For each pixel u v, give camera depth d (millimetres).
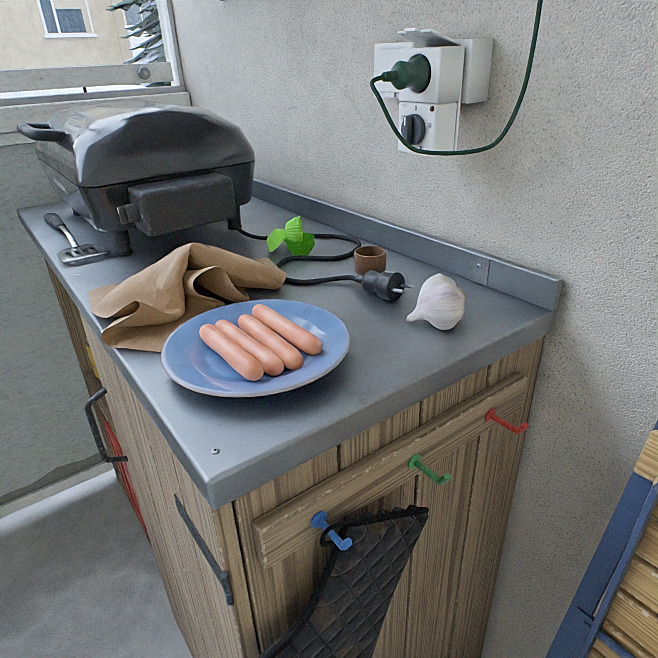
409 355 516
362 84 747
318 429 424
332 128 836
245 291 671
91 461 1495
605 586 534
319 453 436
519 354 597
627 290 524
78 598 1219
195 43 1141
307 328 551
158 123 767
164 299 591
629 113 471
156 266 596
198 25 1102
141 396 493
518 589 818
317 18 782
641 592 501
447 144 584
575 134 518
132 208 719
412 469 522
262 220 954
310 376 452
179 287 584
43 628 1158
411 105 581
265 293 663
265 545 427
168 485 547
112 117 760
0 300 1194
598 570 539
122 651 1106
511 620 858
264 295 658
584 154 517
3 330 1222
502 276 629
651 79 449
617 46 462
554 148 540
